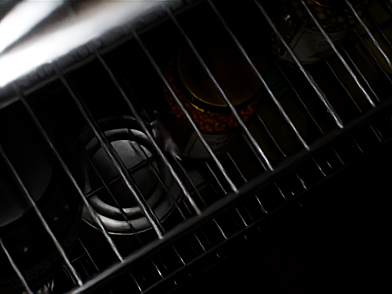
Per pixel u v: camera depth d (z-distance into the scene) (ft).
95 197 3.577
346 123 1.671
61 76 1.610
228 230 6.236
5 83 0.395
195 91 2.395
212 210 1.584
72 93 1.604
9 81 0.395
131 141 3.662
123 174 1.577
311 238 6.312
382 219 6.433
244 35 2.463
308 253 6.278
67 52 0.404
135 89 6.425
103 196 3.583
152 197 3.613
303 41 2.793
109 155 1.584
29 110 1.584
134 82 6.442
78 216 2.281
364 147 6.572
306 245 6.292
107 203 3.576
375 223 6.417
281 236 6.284
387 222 6.432
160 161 3.660
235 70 2.430
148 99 5.825
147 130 1.606
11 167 1.550
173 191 3.633
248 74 2.433
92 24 0.404
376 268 6.327
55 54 0.400
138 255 1.542
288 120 1.654
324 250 6.302
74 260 4.073
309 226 6.334
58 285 4.986
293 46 2.850
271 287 6.170
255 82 2.429
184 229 1.569
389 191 6.501
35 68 0.399
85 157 3.617
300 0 1.728
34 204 1.538
